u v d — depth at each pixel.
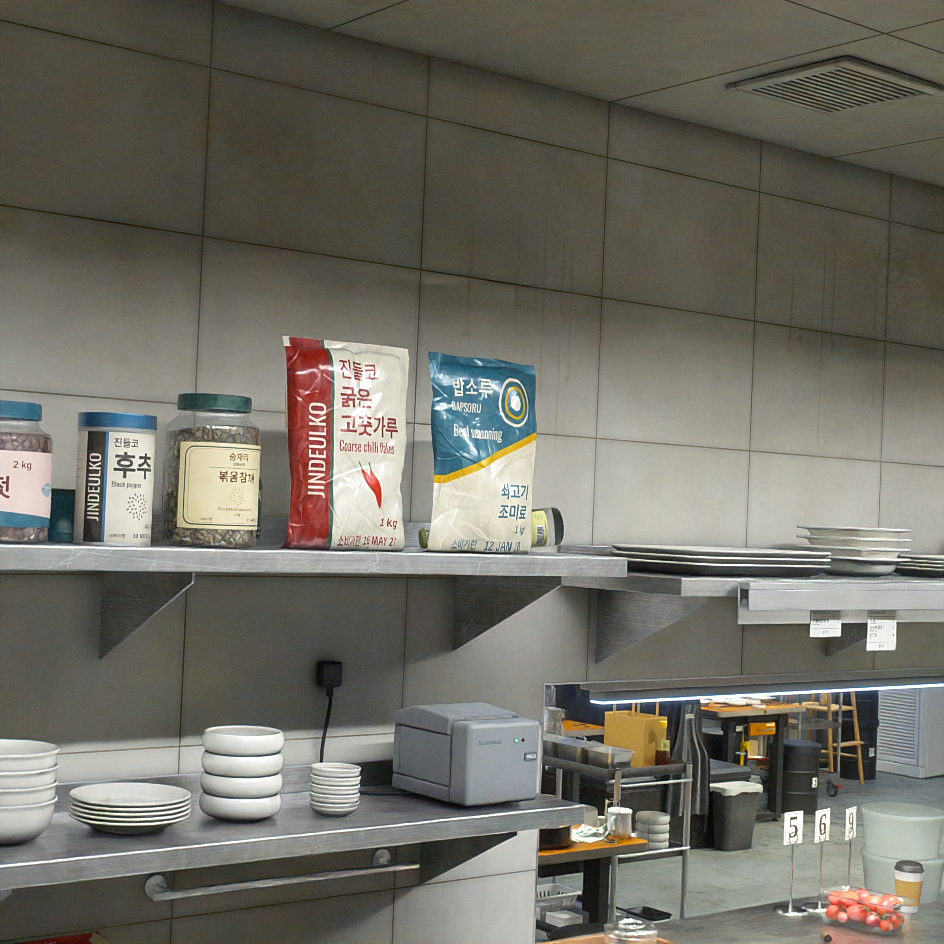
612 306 2.927
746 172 3.140
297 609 2.524
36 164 2.258
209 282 2.425
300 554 2.171
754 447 3.159
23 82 2.246
